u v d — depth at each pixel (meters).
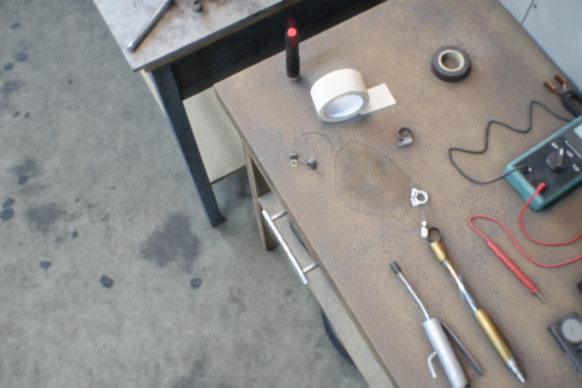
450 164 1.030
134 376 1.776
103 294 1.872
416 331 0.923
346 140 1.051
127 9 1.167
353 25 1.144
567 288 0.945
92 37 2.245
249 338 1.813
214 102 1.874
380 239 0.980
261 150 1.046
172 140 2.075
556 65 1.103
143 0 1.175
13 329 1.835
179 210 1.975
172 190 2.003
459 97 1.080
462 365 0.903
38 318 1.846
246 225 1.952
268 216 1.087
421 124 1.060
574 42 1.041
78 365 1.791
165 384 1.766
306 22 1.360
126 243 1.935
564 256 0.965
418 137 1.051
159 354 1.800
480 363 0.903
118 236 1.944
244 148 1.324
